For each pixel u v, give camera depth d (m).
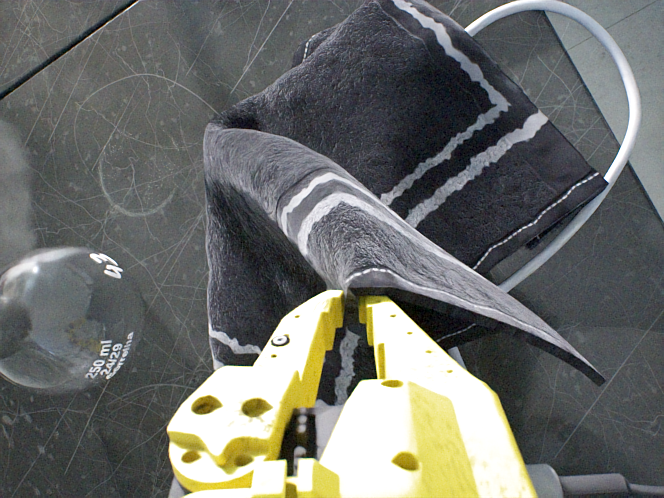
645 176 0.957
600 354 0.265
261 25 0.316
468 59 0.261
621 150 0.259
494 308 0.196
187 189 0.329
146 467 0.336
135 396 0.339
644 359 0.260
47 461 0.357
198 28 0.327
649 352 0.259
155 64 0.335
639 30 0.960
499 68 0.263
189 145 0.329
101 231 0.346
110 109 0.344
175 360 0.331
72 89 0.353
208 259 0.306
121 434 0.341
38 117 0.360
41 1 0.360
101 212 0.346
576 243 0.268
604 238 0.265
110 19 0.347
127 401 0.340
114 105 0.344
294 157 0.231
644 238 0.260
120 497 0.342
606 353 0.264
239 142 0.257
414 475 0.089
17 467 0.364
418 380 0.126
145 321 0.337
